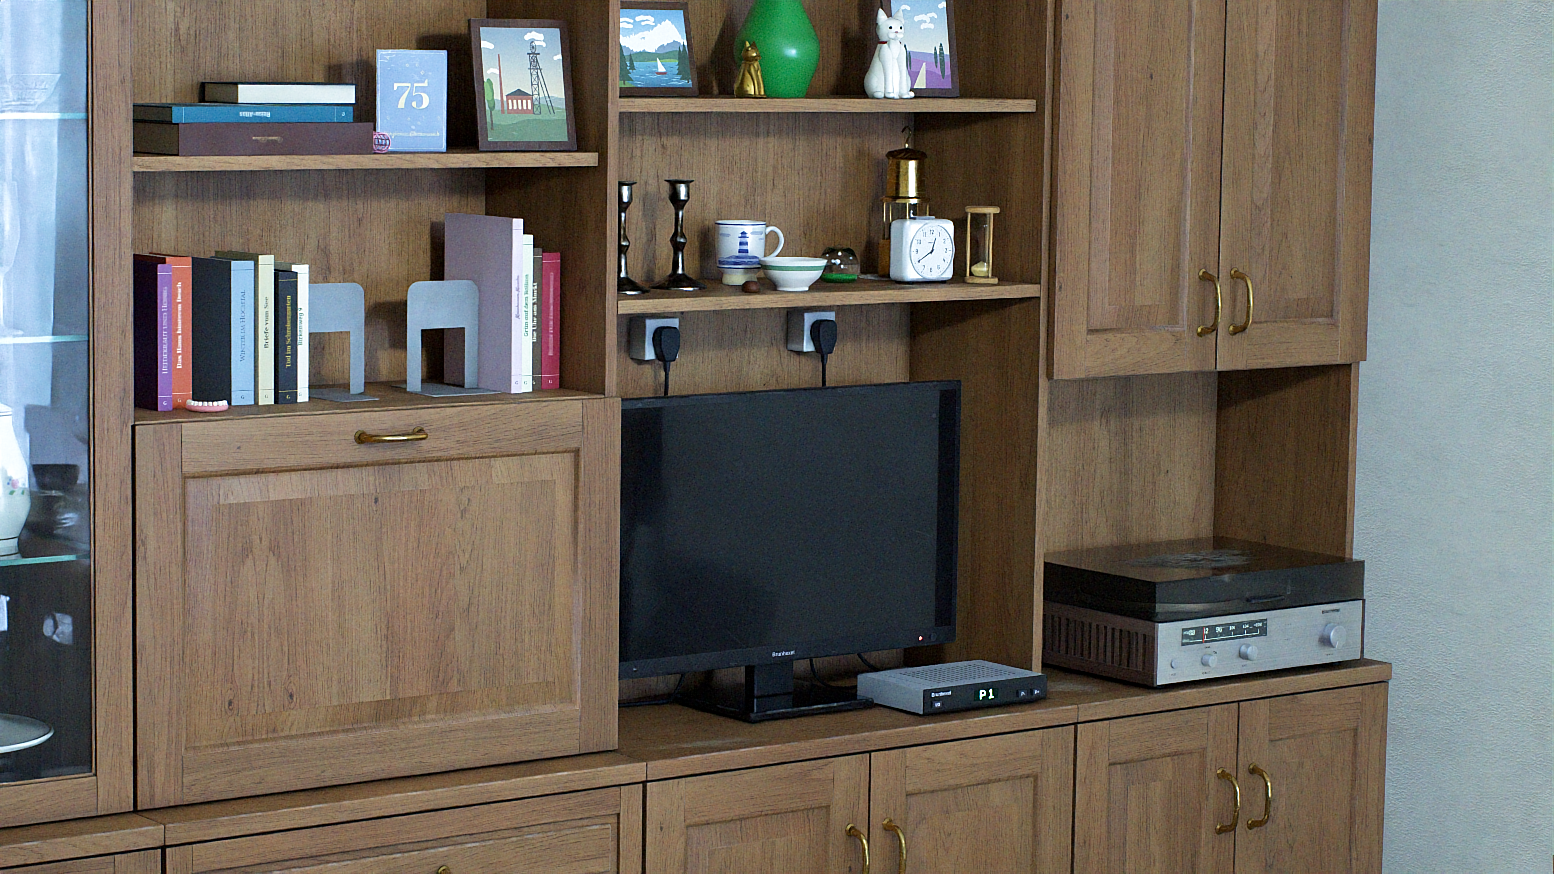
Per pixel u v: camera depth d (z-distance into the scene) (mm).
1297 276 6274
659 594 5698
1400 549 6688
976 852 5849
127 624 4975
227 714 5085
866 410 5913
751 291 5643
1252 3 6144
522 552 5358
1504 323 6458
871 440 5926
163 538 4996
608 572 5454
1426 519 6633
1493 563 6510
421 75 5338
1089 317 6000
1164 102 6045
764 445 5794
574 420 5390
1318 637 6291
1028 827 5921
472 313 5488
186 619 5039
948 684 5851
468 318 5485
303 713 5161
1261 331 6233
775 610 5840
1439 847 6651
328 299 5356
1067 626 6235
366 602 5204
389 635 5233
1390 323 6677
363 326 5397
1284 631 6238
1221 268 6160
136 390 5162
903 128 6017
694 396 5704
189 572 5034
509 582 5350
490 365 5485
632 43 5575
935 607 6044
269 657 5117
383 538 5211
